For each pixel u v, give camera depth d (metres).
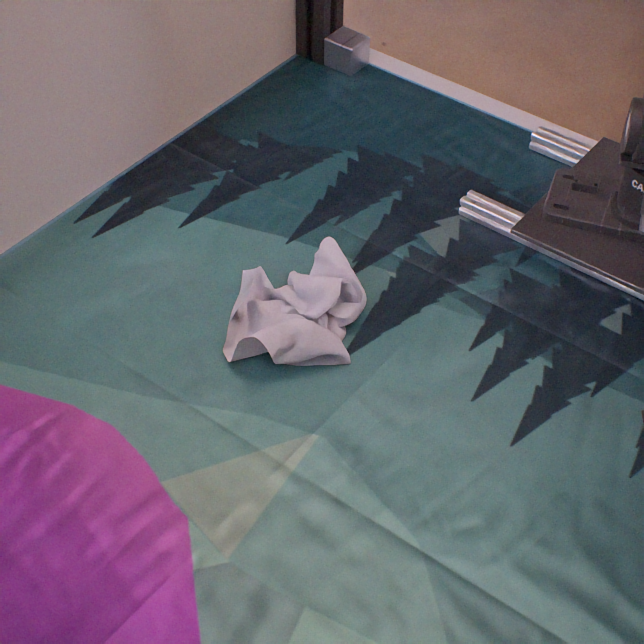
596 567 0.839
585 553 0.847
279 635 0.797
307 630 0.800
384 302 1.037
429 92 1.280
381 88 1.284
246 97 1.269
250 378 0.969
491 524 0.865
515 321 1.021
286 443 0.919
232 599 0.817
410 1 2.817
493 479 0.895
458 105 1.262
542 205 1.097
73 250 1.083
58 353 0.987
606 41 2.692
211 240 1.096
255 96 1.271
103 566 0.835
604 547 0.851
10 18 0.959
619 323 1.020
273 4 1.255
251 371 0.975
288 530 0.859
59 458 0.906
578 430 0.932
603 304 1.038
